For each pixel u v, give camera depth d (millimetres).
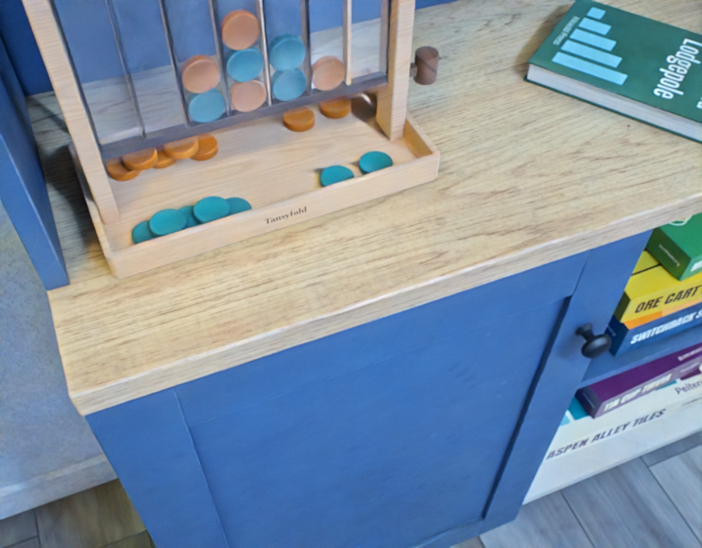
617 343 1031
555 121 758
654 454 1476
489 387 861
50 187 690
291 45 613
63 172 702
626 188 701
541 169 715
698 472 1454
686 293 998
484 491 1139
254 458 766
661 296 980
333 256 645
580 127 753
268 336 597
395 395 784
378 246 653
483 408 900
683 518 1398
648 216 690
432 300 653
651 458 1470
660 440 1374
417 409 830
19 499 1350
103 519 1378
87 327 596
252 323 601
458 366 791
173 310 607
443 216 676
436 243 656
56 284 614
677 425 1393
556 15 874
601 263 727
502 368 837
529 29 856
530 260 666
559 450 1317
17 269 964
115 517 1381
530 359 848
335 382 715
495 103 774
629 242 718
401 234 662
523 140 740
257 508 861
